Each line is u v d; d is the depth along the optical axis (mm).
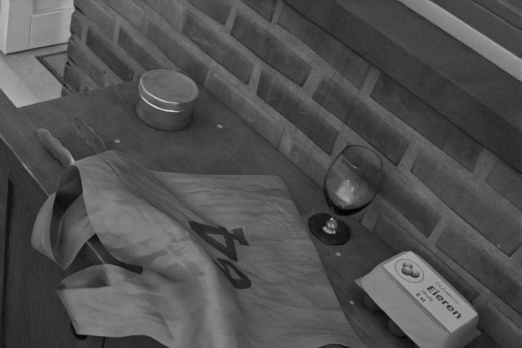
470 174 902
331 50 1009
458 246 941
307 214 1031
